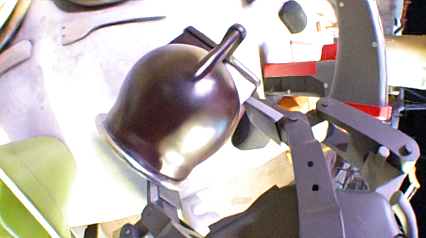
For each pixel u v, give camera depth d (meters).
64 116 0.115
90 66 0.122
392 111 1.416
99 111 0.133
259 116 0.092
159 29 0.147
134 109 0.078
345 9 0.087
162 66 0.078
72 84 0.116
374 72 0.080
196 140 0.084
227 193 1.207
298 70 0.164
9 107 0.075
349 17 0.087
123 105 0.082
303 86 0.162
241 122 0.191
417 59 0.220
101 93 0.132
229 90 0.091
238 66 0.130
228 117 0.091
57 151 0.093
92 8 0.109
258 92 0.220
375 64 0.077
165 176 0.084
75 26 0.102
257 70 0.214
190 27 0.126
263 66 0.216
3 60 0.057
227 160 0.212
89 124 0.130
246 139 0.185
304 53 0.257
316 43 0.291
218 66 0.091
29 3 0.057
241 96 0.130
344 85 0.112
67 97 0.115
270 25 0.216
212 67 0.084
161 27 0.148
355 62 0.096
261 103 0.093
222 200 1.200
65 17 0.096
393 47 0.346
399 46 0.310
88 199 0.133
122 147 0.073
